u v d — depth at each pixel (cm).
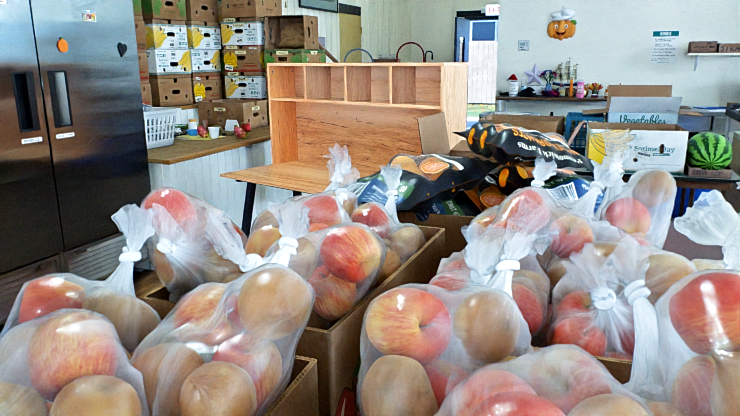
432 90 301.3
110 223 342.7
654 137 319.0
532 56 706.7
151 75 505.5
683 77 655.2
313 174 326.0
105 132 334.0
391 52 1074.7
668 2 644.1
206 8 569.5
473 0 1113.6
